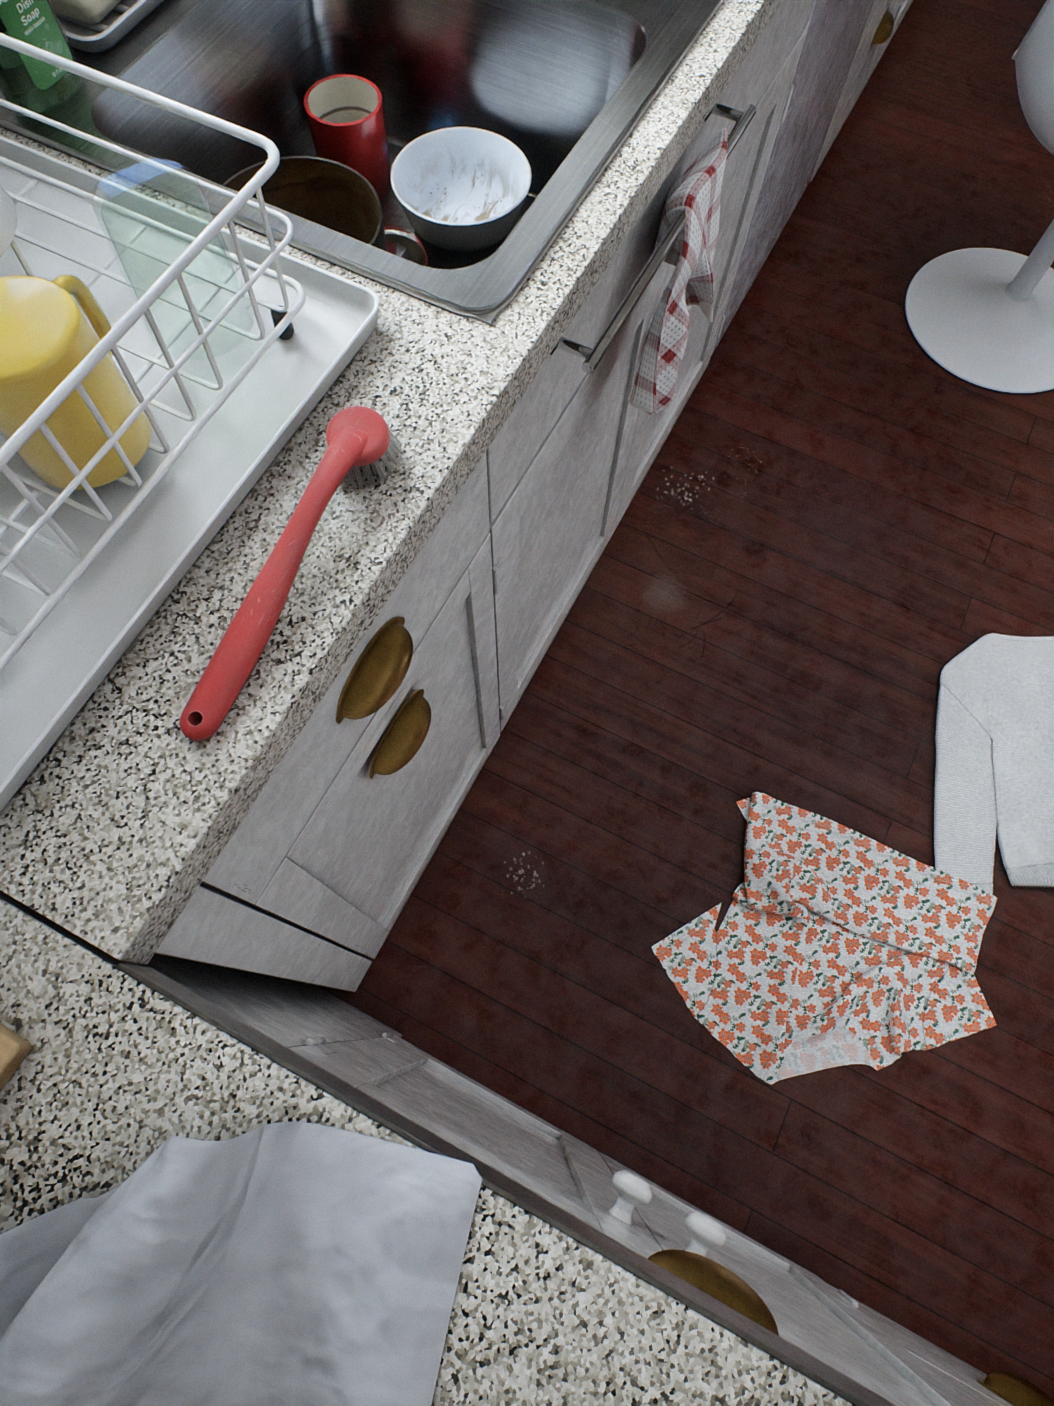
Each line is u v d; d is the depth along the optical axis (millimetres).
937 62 2176
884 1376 676
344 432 532
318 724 613
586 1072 1268
